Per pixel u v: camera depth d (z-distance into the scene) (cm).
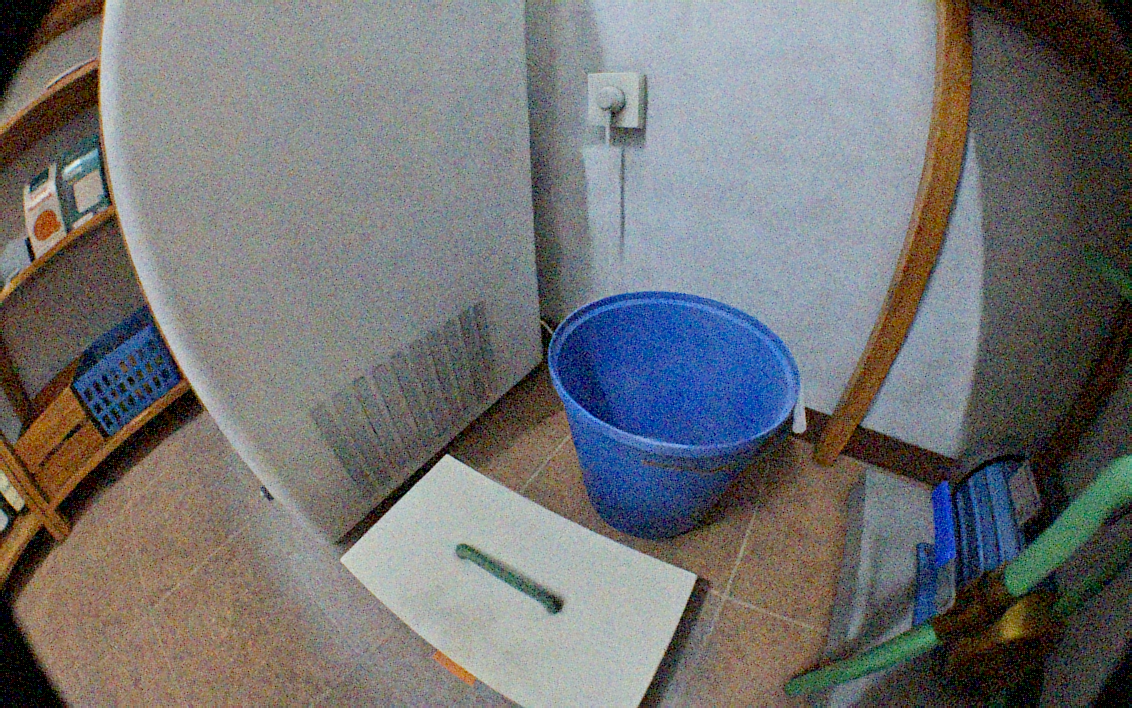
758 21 33.2
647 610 29.2
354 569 30.9
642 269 63.0
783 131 39.9
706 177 49.2
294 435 33.1
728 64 38.7
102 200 31.1
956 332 37.0
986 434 38.1
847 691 22.0
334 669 28.9
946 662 15.9
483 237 50.4
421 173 38.1
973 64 19.3
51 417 22.1
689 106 44.8
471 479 42.0
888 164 33.9
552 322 81.0
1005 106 19.0
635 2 39.2
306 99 23.6
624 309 52.0
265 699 21.8
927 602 26.6
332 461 38.3
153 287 17.3
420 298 44.3
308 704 23.7
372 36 25.6
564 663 25.2
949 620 11.5
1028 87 14.8
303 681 26.1
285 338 30.1
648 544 47.0
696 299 51.4
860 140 34.7
